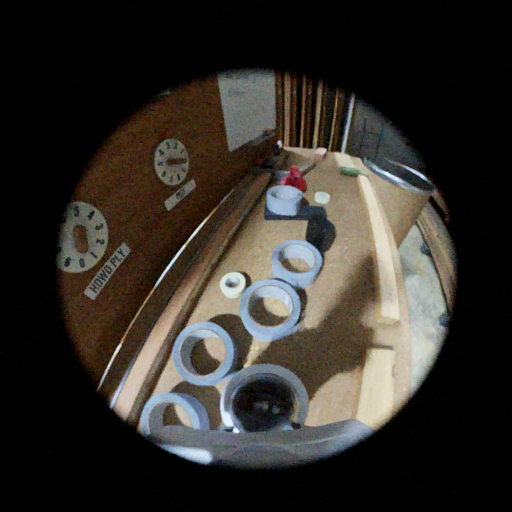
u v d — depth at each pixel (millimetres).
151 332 286
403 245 1596
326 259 409
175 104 266
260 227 500
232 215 490
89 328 226
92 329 232
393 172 818
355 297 339
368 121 2189
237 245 460
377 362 234
